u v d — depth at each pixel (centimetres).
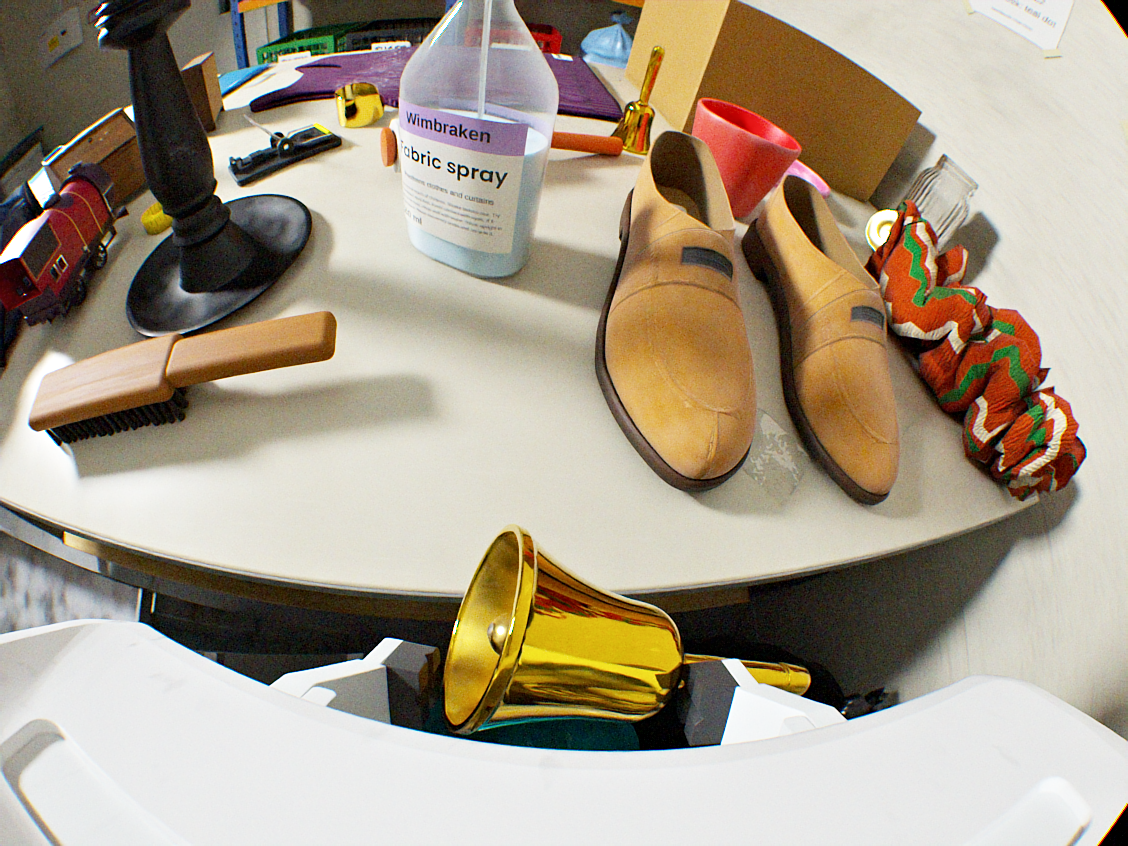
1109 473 16.3
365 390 20.6
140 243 24.1
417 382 21.3
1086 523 19.2
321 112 39.2
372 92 37.3
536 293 26.0
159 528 14.6
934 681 38.6
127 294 21.1
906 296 29.5
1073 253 19.6
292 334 17.6
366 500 17.8
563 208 31.8
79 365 14.2
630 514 19.5
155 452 16.4
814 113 41.6
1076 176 14.7
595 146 36.8
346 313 22.9
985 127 27.9
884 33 39.1
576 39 140.9
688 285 20.8
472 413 20.9
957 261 29.8
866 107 38.6
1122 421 14.4
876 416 20.5
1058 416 15.7
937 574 44.4
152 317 19.8
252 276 23.2
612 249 29.8
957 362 25.5
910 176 47.3
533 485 19.5
